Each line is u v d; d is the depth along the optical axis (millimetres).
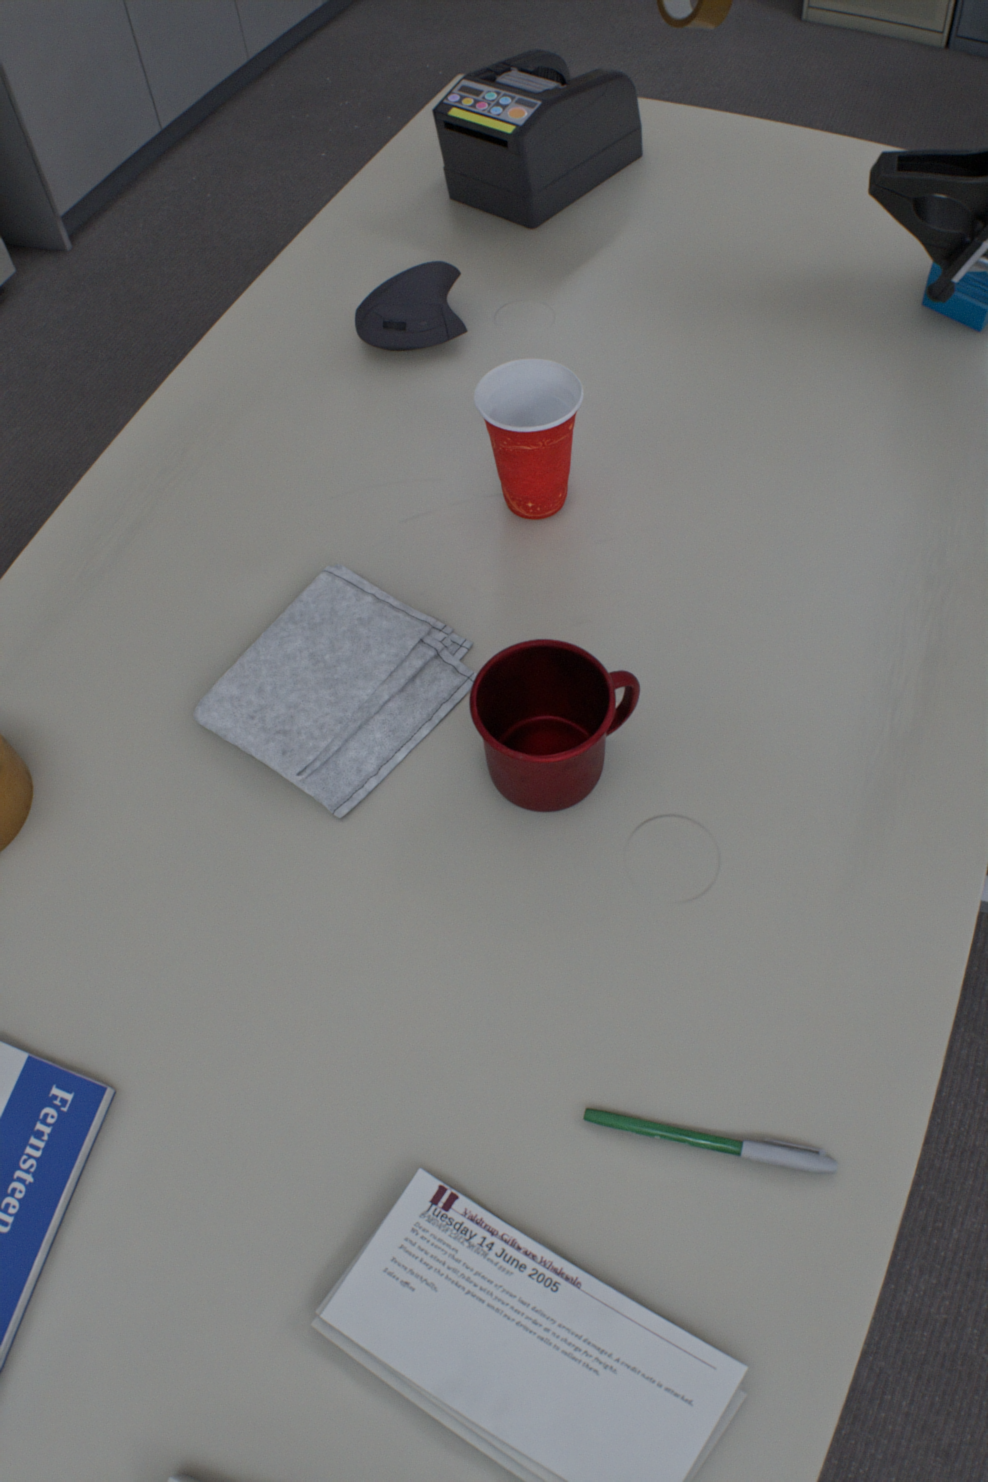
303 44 3030
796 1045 599
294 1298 542
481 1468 489
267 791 715
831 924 637
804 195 1066
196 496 872
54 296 2341
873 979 616
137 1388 517
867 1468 1039
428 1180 563
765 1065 595
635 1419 488
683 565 794
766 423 872
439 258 1032
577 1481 473
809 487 829
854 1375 1098
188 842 699
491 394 772
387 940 653
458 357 942
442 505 843
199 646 786
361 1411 508
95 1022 635
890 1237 536
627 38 2892
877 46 2827
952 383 890
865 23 2865
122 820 711
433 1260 539
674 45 2851
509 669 675
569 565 801
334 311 996
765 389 895
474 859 678
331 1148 587
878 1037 597
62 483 1974
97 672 780
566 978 632
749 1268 535
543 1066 605
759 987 620
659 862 668
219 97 2813
